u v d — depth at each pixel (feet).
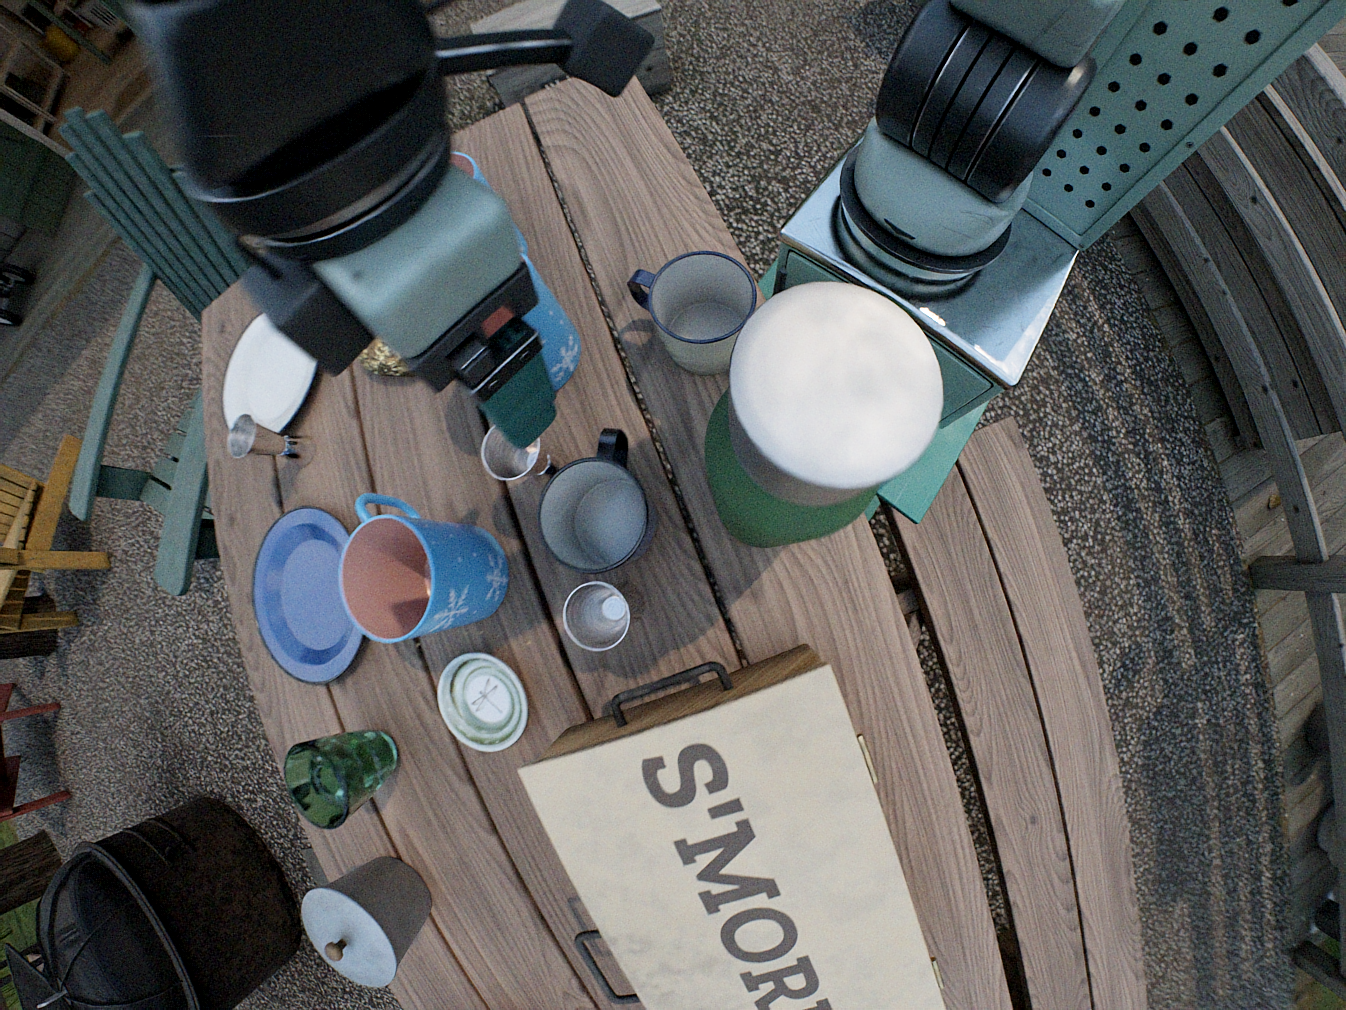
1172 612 3.350
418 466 1.441
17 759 4.611
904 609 2.366
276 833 4.025
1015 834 2.086
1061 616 2.157
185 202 1.840
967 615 2.213
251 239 4.660
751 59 4.128
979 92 0.625
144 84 5.817
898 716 1.257
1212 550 3.332
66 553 3.978
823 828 0.951
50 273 5.591
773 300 0.414
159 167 1.598
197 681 4.260
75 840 4.476
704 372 1.330
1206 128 0.588
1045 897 2.023
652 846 0.982
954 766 3.488
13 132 4.353
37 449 5.120
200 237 2.091
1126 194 0.865
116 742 4.414
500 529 1.398
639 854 0.983
